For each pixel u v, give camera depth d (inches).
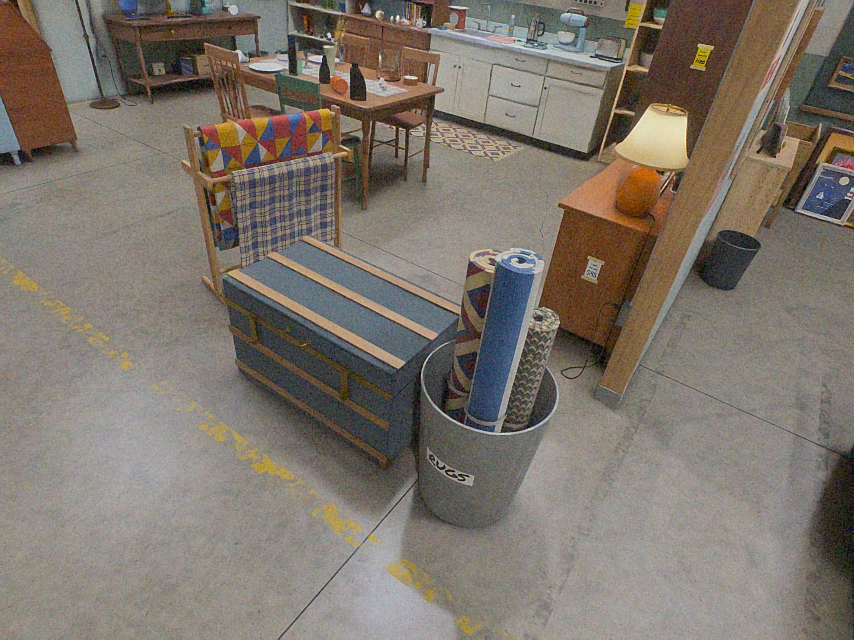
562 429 88.76
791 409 98.54
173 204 141.46
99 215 132.67
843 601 68.62
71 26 192.26
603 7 194.52
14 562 62.40
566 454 84.43
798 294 135.04
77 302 103.54
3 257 113.58
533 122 206.90
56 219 128.98
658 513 77.03
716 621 64.97
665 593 67.28
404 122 162.81
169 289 110.04
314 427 83.86
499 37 205.49
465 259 132.64
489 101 213.42
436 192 165.46
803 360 111.69
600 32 199.00
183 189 149.55
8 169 149.25
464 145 205.47
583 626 63.00
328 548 67.82
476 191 169.32
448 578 66.18
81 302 103.66
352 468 78.23
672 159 81.42
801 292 136.07
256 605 61.31
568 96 194.81
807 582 70.35
